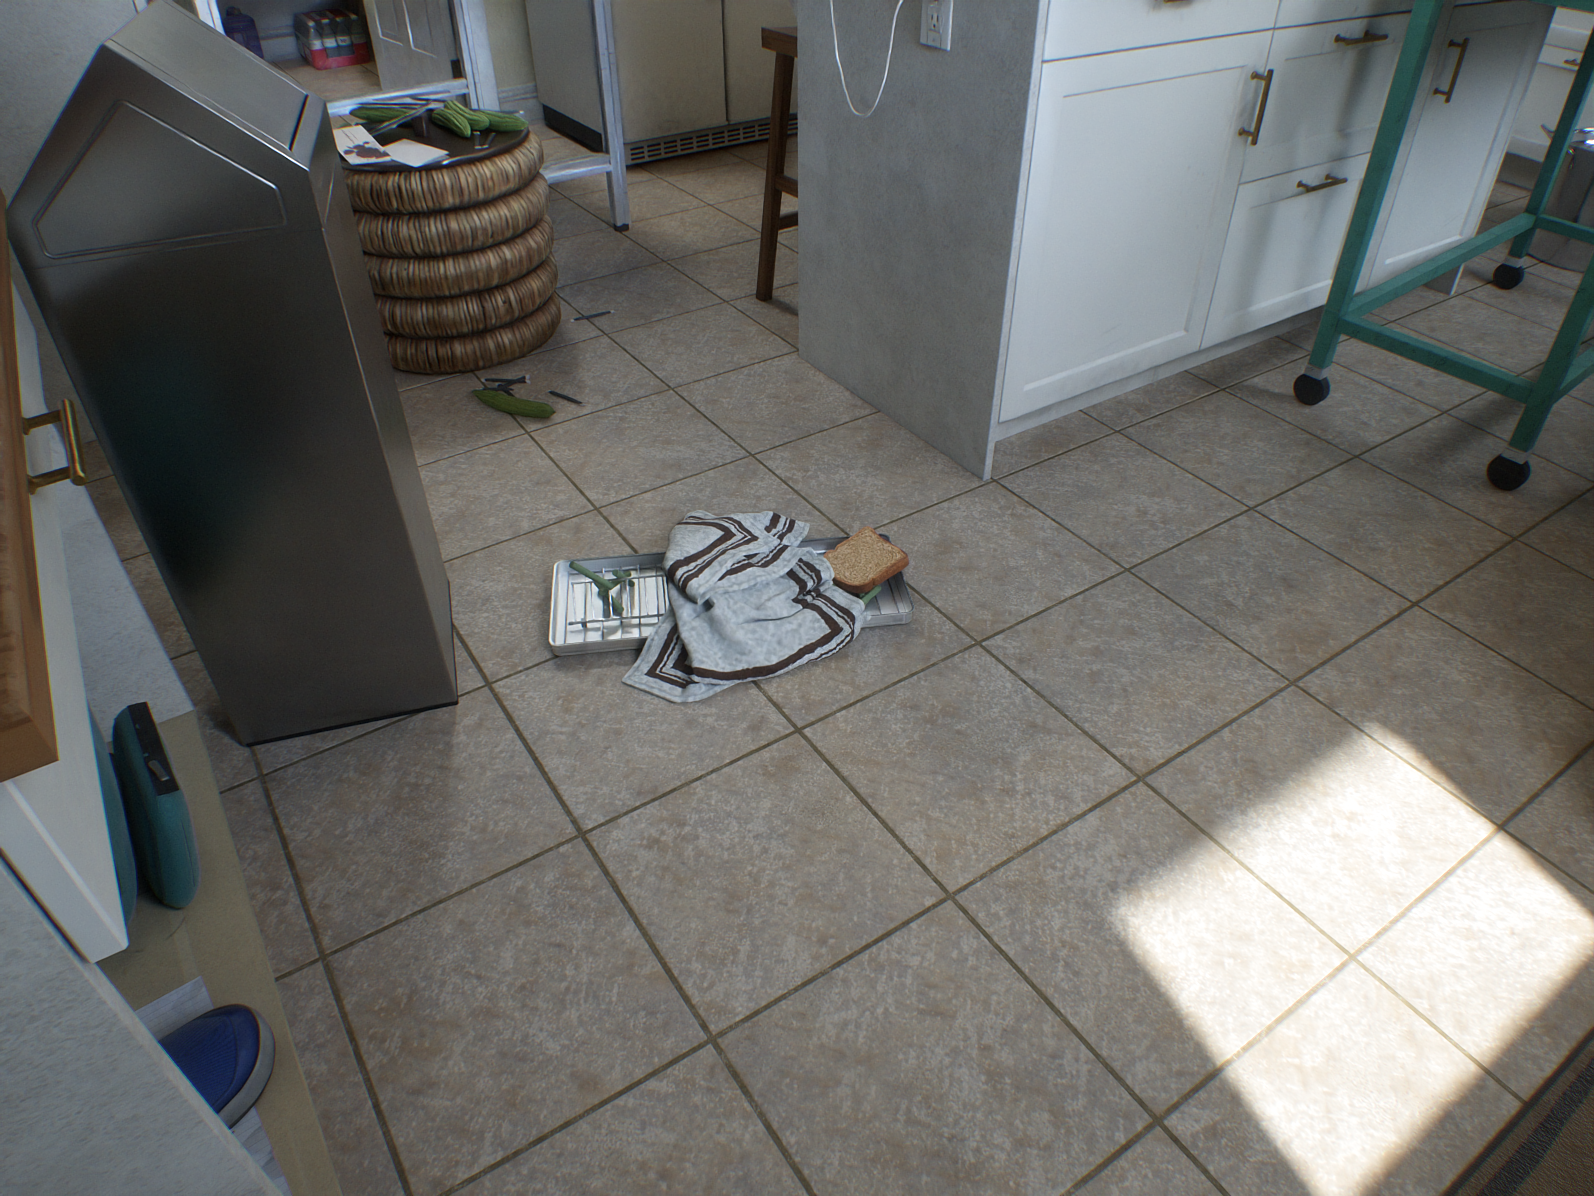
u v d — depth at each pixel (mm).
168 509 1200
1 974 438
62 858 430
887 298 2001
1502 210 3182
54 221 986
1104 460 2009
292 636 1355
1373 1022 1109
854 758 1421
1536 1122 1006
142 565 1773
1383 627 1621
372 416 1208
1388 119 1814
